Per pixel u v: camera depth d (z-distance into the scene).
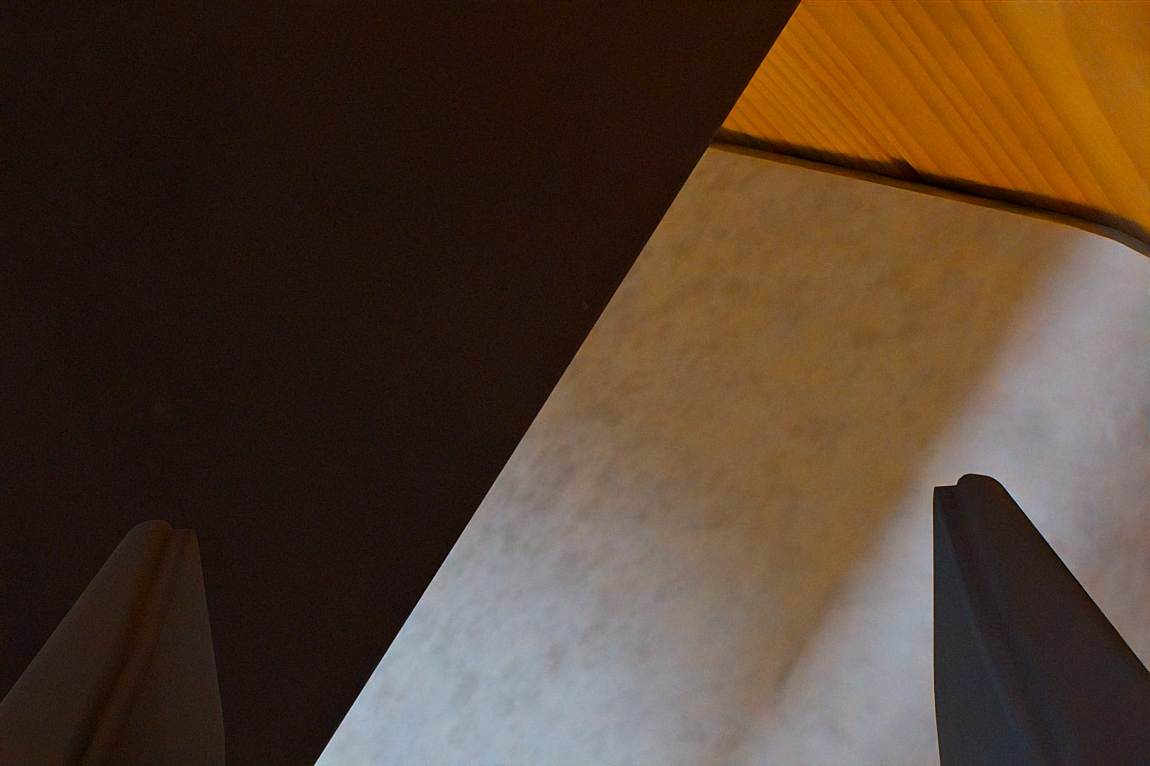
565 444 0.366
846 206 0.357
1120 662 0.095
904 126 0.341
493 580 0.359
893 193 0.352
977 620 0.100
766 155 0.380
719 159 0.383
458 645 0.355
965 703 0.104
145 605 0.105
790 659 0.312
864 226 0.352
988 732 0.099
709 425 0.348
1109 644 0.096
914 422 0.323
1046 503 0.310
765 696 0.311
